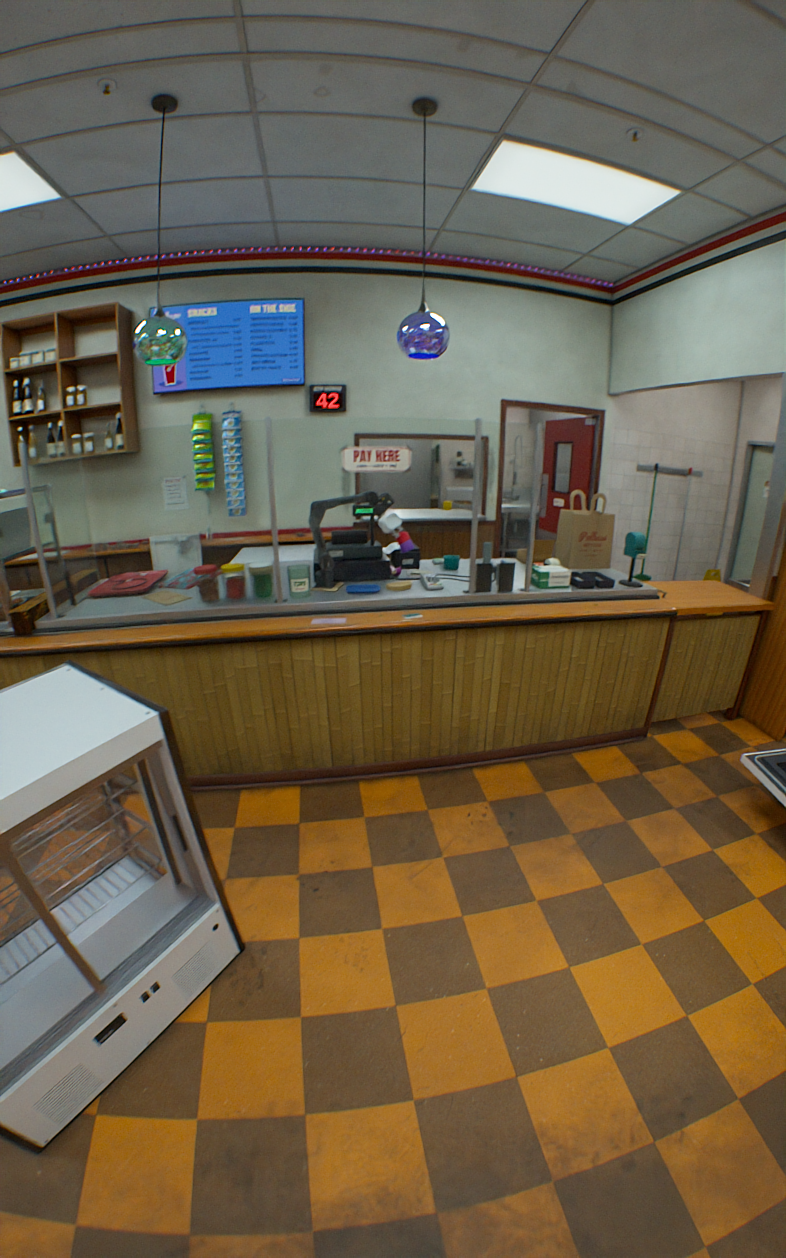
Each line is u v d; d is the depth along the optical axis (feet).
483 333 11.424
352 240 9.526
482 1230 2.101
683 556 15.334
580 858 5.929
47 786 2.497
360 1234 2.083
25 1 1.761
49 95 3.271
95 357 9.195
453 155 6.008
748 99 3.397
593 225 8.067
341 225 8.711
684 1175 2.253
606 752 8.263
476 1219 2.186
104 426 10.561
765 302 6.754
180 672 6.411
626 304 10.934
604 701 8.061
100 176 5.461
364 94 4.453
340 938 4.837
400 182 6.925
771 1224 1.663
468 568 8.995
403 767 7.746
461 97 4.498
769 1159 2.163
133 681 6.323
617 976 4.226
